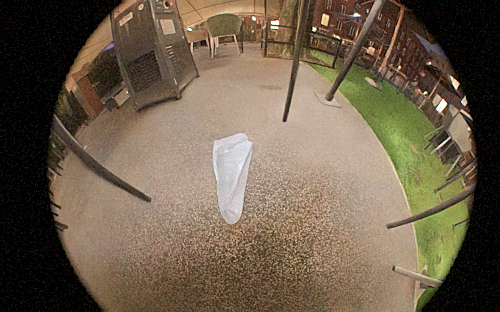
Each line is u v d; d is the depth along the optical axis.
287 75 1.008
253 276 0.259
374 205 0.368
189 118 0.596
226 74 0.988
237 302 0.210
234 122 0.573
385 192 0.396
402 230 0.290
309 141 0.525
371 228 0.320
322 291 0.224
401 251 0.240
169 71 0.546
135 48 0.307
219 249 0.295
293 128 0.565
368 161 0.486
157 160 0.444
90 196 0.279
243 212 0.359
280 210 0.367
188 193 0.379
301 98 0.743
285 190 0.402
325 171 0.446
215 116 0.600
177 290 0.202
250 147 0.472
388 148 0.559
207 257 0.278
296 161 0.465
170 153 0.466
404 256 0.222
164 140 0.508
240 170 0.417
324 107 0.706
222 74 0.994
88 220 0.207
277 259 0.288
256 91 0.763
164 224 0.312
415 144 0.666
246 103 0.670
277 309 0.200
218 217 0.346
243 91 0.761
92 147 0.491
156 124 0.582
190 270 0.248
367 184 0.419
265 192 0.397
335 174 0.441
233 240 0.313
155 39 0.328
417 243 0.235
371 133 0.616
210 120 0.582
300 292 0.229
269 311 0.196
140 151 0.469
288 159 0.468
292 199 0.386
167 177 0.404
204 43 3.356
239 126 0.558
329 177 0.433
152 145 0.490
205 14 1.513
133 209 0.316
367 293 0.185
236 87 0.800
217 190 0.384
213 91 0.771
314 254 0.293
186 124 0.568
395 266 0.203
